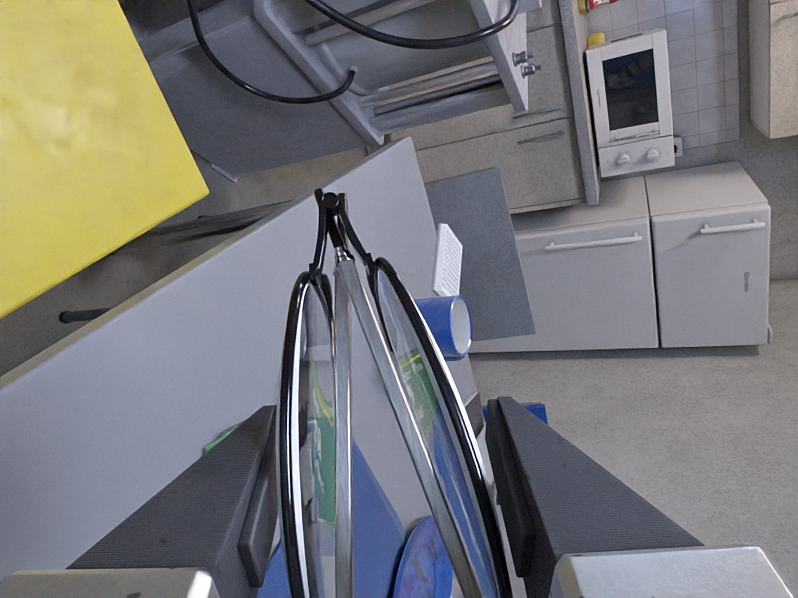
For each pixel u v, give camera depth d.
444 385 0.085
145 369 0.345
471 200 0.991
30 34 0.548
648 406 1.804
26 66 0.542
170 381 0.362
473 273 1.080
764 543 1.254
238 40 0.930
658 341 1.993
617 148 1.838
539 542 0.071
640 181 2.198
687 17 1.951
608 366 2.072
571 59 1.639
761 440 1.535
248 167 1.365
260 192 1.541
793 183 2.087
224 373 0.409
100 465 0.311
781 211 2.152
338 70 1.031
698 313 1.870
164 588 0.057
